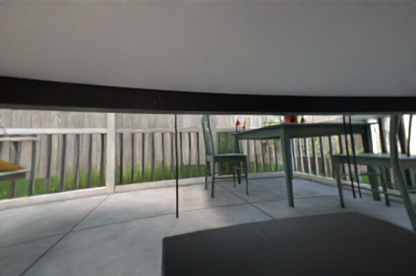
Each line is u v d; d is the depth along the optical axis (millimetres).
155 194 2161
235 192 2092
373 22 226
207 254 148
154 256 953
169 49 246
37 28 213
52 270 948
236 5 179
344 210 1545
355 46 273
